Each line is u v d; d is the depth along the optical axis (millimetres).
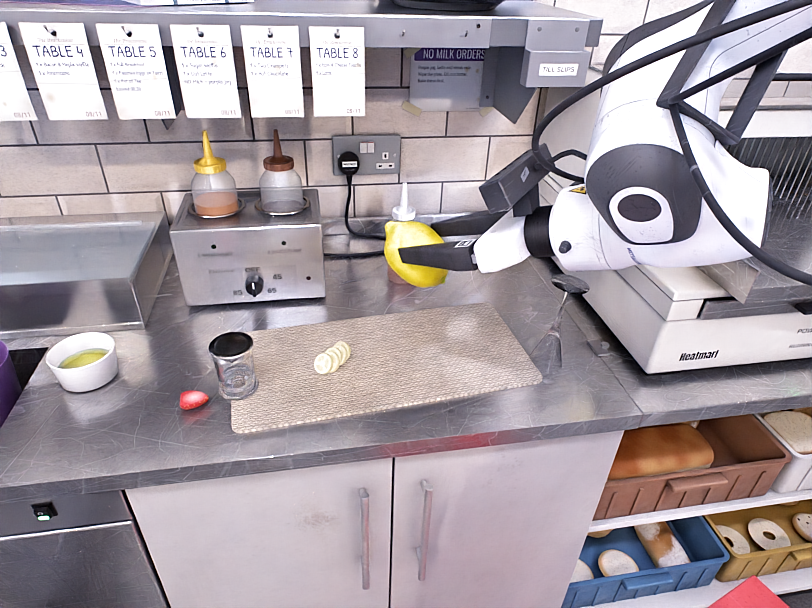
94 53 981
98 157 1081
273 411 768
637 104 420
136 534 773
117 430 734
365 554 829
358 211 1242
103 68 996
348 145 1145
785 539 1445
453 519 887
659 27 446
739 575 1347
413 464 794
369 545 886
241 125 1093
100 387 803
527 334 949
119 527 757
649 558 1403
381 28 765
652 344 825
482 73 1120
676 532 1468
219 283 956
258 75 758
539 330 960
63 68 712
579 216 518
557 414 787
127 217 1077
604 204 437
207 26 718
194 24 722
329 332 928
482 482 847
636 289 856
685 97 374
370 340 913
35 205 1108
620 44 471
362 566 850
